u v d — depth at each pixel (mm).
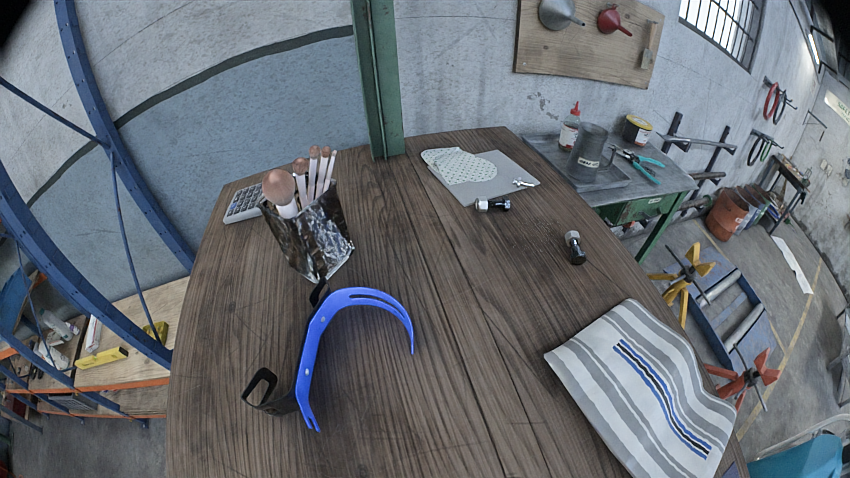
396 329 329
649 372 247
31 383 453
